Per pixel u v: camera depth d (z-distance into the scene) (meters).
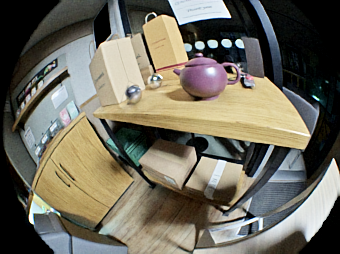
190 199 0.776
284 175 0.523
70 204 0.287
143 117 0.210
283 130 0.079
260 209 0.433
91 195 0.528
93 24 0.335
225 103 0.159
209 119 0.138
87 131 0.555
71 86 0.565
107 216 0.642
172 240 0.454
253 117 0.114
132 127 1.225
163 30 0.280
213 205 0.669
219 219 0.540
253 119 0.111
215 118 0.134
